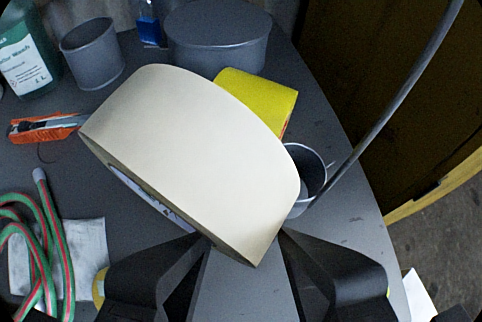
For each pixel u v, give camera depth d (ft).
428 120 0.828
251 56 1.022
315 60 1.677
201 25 0.976
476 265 3.058
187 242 0.344
